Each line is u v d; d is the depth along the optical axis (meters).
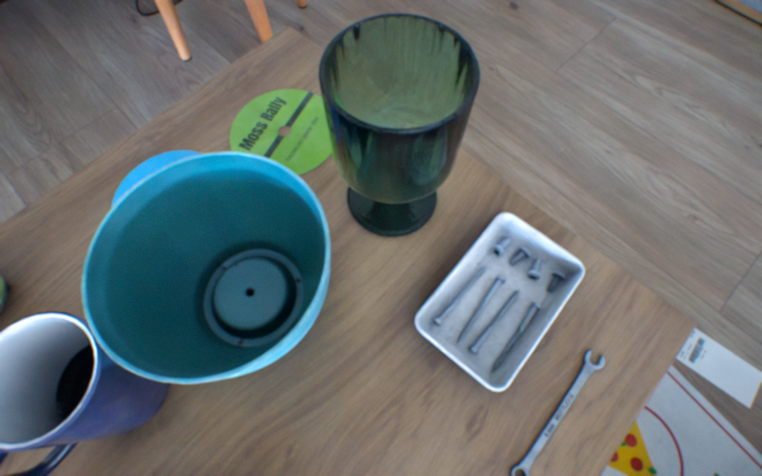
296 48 0.468
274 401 0.317
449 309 0.336
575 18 1.127
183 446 0.305
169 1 0.924
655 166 0.933
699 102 1.007
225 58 1.072
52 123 0.989
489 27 1.114
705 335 0.778
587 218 0.881
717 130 0.973
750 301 0.806
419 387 0.321
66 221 0.380
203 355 0.296
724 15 1.128
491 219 0.379
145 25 1.123
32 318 0.247
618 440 0.305
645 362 0.328
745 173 0.924
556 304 0.329
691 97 1.013
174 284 0.322
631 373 0.325
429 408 0.315
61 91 1.030
